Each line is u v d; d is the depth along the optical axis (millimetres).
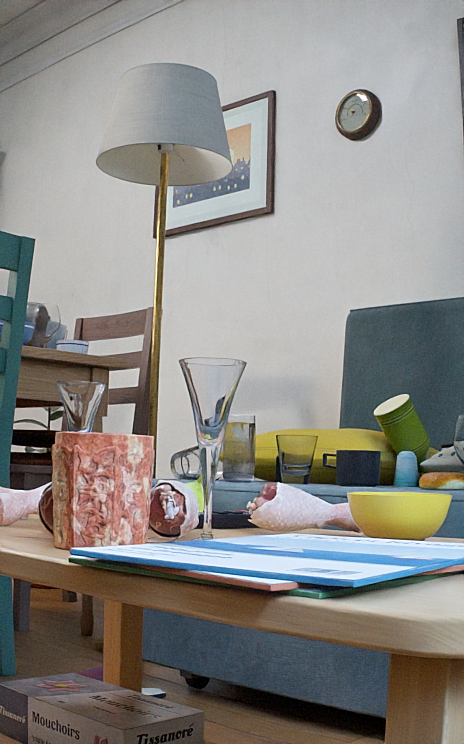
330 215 2913
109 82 3843
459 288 2554
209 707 1708
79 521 704
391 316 2453
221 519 1039
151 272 3509
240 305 3159
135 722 886
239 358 3138
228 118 3271
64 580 636
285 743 1478
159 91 2259
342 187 2888
